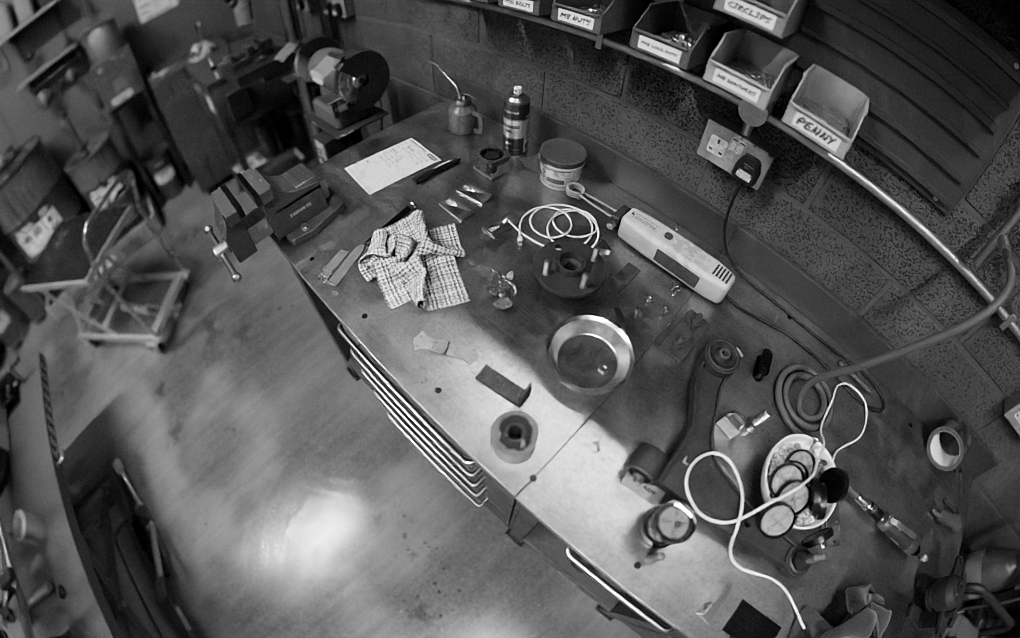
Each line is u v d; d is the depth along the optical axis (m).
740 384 0.714
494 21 0.920
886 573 0.489
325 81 1.044
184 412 1.503
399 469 1.470
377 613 1.170
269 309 1.827
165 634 0.956
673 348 0.742
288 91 1.679
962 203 0.418
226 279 1.919
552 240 0.872
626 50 0.722
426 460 1.496
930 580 0.448
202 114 1.908
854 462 0.621
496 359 0.726
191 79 1.591
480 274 0.826
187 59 1.737
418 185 0.972
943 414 0.604
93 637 0.523
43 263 1.159
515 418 0.616
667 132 0.825
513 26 0.896
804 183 0.662
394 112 1.528
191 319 1.771
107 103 1.484
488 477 0.851
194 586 1.105
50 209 1.394
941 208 0.450
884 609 0.420
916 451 0.623
